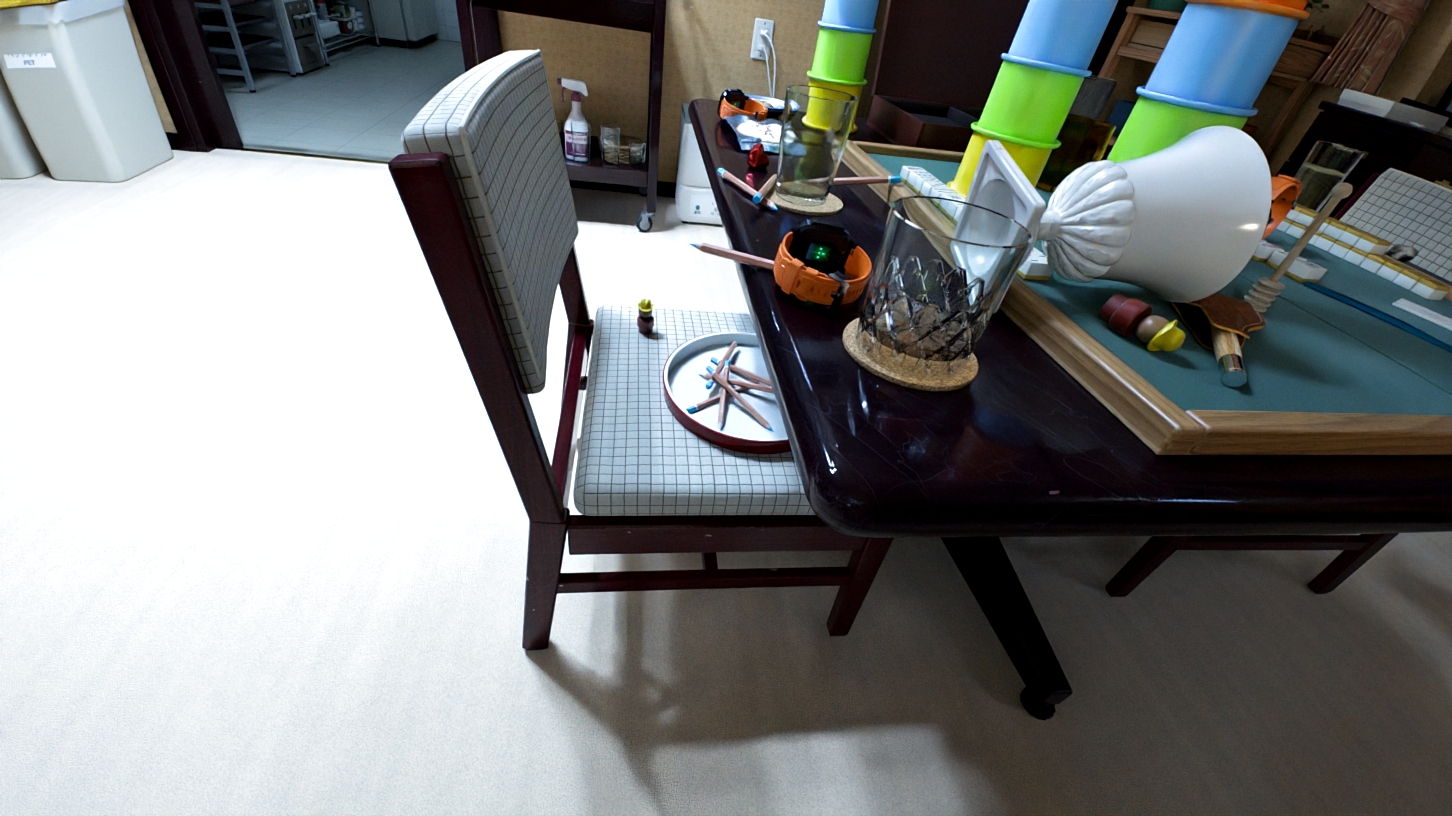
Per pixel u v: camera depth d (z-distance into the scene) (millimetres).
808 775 704
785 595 901
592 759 685
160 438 981
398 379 1189
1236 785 766
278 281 1423
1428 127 1653
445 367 1242
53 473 895
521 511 961
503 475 1019
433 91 3175
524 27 1917
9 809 561
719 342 836
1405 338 504
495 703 720
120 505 868
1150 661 901
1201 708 849
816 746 732
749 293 451
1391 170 974
